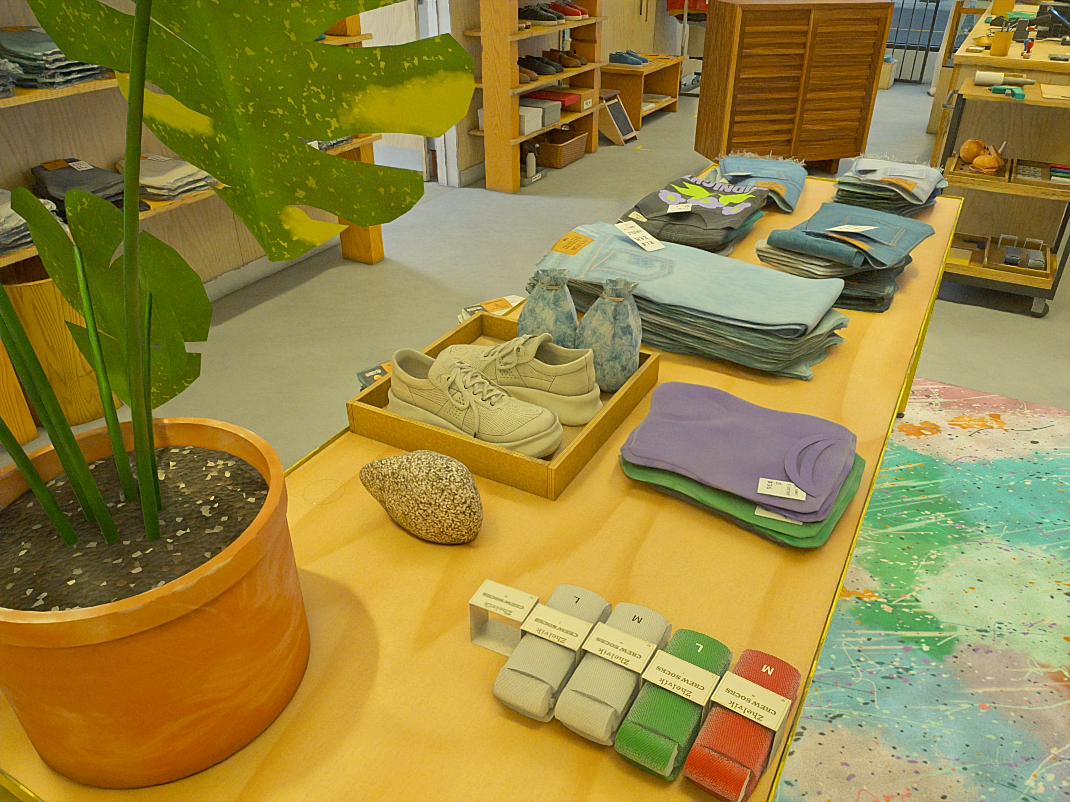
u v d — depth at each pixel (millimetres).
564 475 1118
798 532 1007
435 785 747
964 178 3222
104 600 671
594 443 1193
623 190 4916
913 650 1825
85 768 723
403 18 4603
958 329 3261
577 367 1213
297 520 1076
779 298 1442
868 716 1673
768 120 4946
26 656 643
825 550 1025
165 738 714
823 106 4941
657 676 778
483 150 5104
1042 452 2502
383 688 841
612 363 1302
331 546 1032
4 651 648
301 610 841
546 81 4809
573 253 1555
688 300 1428
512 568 997
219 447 865
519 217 4473
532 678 784
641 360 1381
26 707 693
